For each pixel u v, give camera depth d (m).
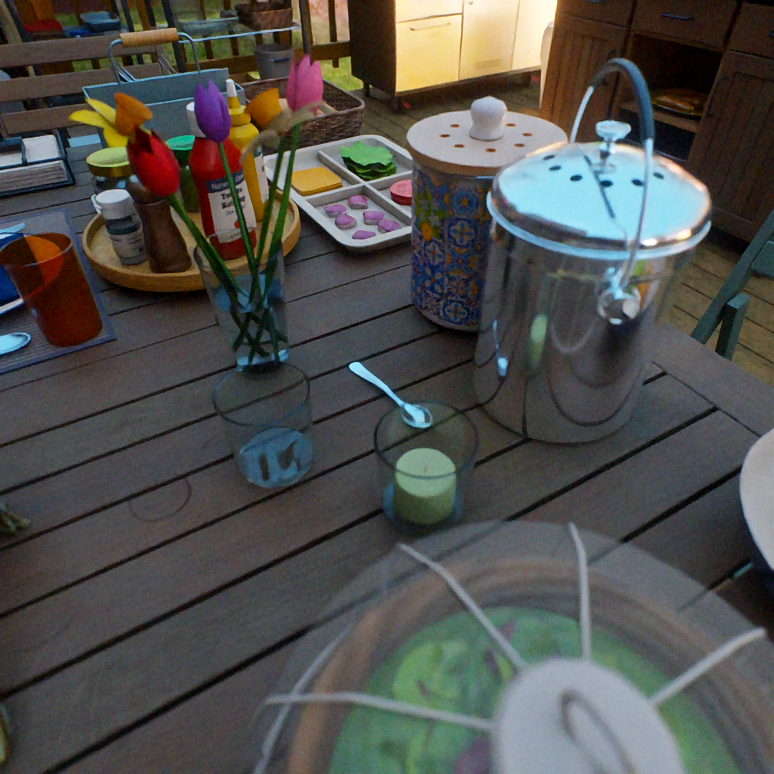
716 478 0.536
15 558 0.484
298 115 0.431
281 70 3.225
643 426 0.586
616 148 0.454
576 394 0.520
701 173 2.189
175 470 0.552
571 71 2.548
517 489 0.529
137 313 0.749
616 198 0.424
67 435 0.588
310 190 0.999
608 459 0.554
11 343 0.697
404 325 0.721
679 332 0.702
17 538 0.499
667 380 0.638
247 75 3.293
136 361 0.675
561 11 2.483
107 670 0.415
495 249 0.493
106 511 0.518
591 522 0.502
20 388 0.643
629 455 0.568
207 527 0.503
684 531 0.493
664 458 0.555
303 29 3.105
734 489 0.526
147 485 0.539
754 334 1.901
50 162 1.038
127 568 0.475
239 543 0.490
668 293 0.467
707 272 2.191
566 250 0.430
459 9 3.380
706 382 0.634
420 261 0.670
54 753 0.377
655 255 0.423
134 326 0.727
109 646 0.436
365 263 0.837
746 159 2.031
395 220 0.927
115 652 0.424
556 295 0.460
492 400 0.580
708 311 0.959
